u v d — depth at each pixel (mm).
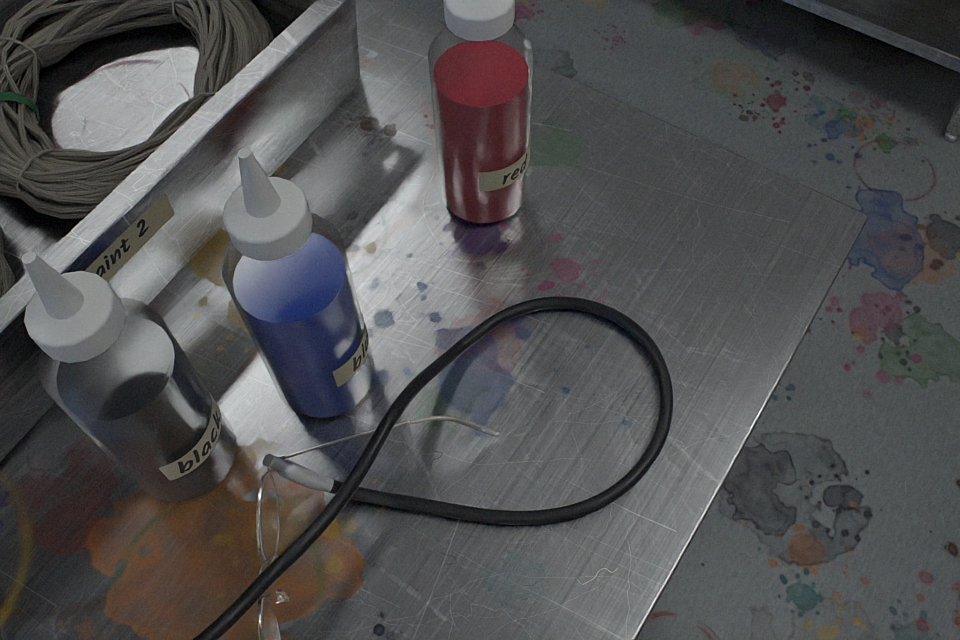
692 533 470
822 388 1512
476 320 543
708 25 2003
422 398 515
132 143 620
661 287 554
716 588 1336
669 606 1323
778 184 596
